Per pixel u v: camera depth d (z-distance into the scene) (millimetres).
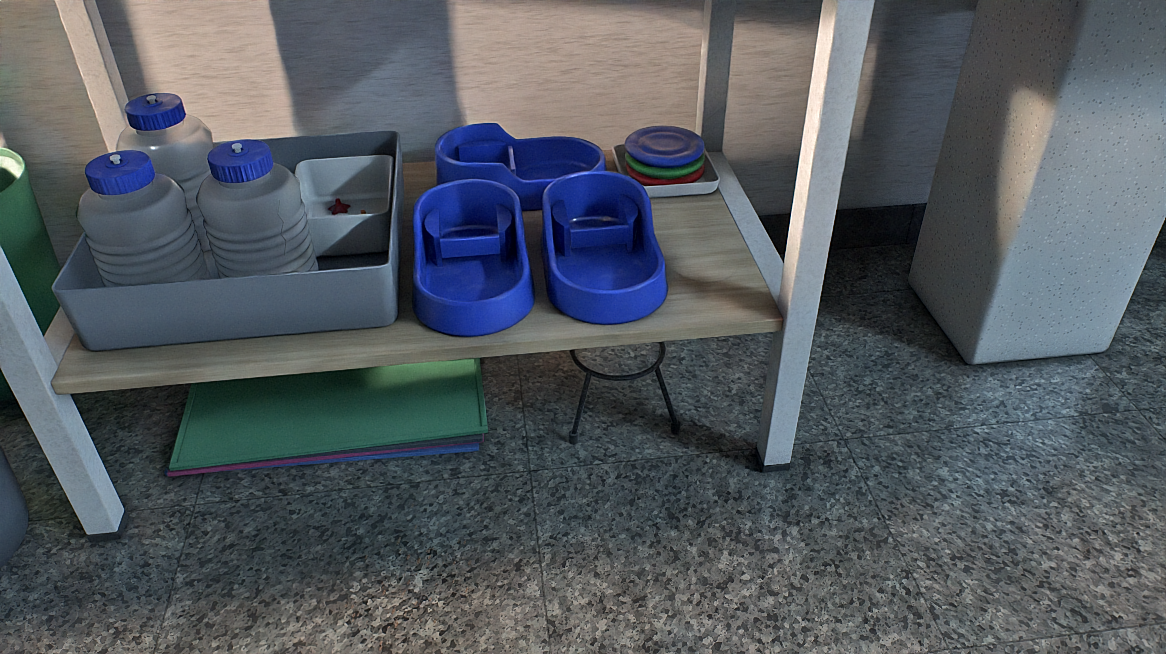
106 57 1166
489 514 1109
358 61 1279
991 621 983
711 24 1231
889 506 1112
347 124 1333
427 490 1141
